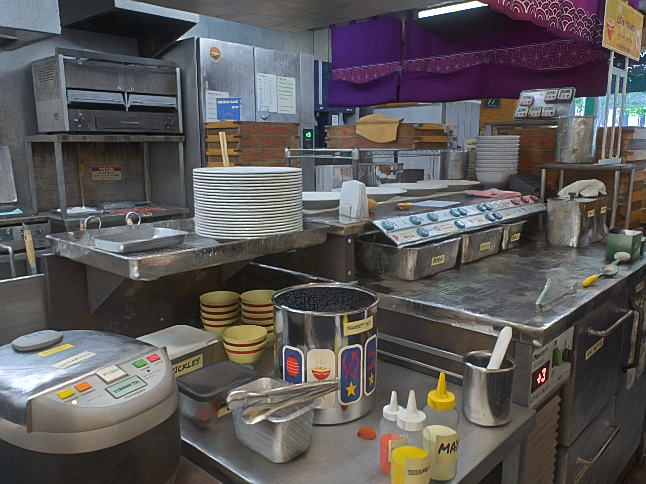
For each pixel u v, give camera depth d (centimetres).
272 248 130.5
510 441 106.0
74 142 410.7
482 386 107.2
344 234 145.7
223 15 241.7
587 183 210.6
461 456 98.4
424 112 502.4
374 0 217.4
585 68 283.3
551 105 263.0
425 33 346.4
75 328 139.2
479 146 251.6
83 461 78.1
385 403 118.6
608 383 163.7
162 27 411.2
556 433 139.3
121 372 87.2
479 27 321.2
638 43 232.9
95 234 140.2
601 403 160.5
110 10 345.6
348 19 250.2
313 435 105.7
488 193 215.5
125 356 92.9
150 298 154.0
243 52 419.0
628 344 176.8
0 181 369.4
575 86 286.8
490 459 99.8
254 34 523.5
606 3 196.8
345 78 396.4
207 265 117.3
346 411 109.4
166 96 416.3
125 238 135.9
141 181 454.9
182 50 404.9
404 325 137.1
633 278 164.0
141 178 454.5
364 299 122.6
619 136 232.4
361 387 110.4
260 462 96.7
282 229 133.6
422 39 348.2
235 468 95.0
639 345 170.0
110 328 146.2
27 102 384.3
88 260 117.4
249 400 95.8
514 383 119.1
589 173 248.8
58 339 97.6
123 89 374.6
